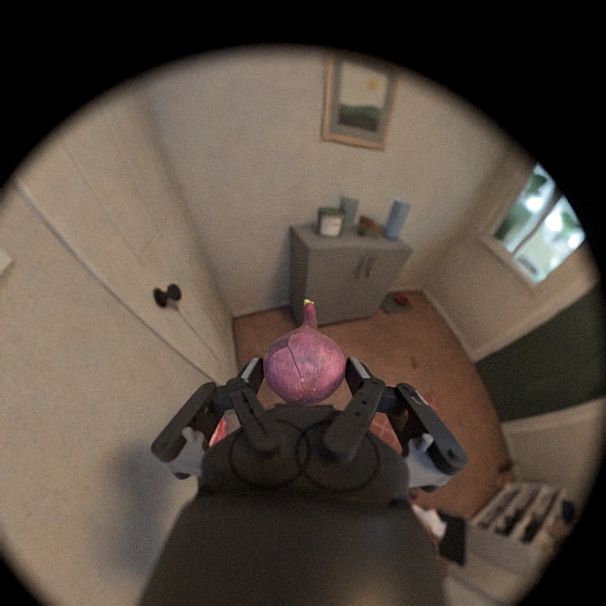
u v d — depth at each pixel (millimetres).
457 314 1340
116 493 158
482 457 898
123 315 262
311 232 830
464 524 520
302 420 71
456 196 598
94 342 189
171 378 415
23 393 74
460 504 776
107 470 160
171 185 456
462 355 1336
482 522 605
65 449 110
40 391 95
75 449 124
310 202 762
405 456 58
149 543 163
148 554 148
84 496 110
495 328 941
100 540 97
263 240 965
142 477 220
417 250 1164
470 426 1034
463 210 693
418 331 1473
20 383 72
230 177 553
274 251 1064
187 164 430
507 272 657
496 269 749
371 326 1506
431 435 52
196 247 796
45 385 103
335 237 787
